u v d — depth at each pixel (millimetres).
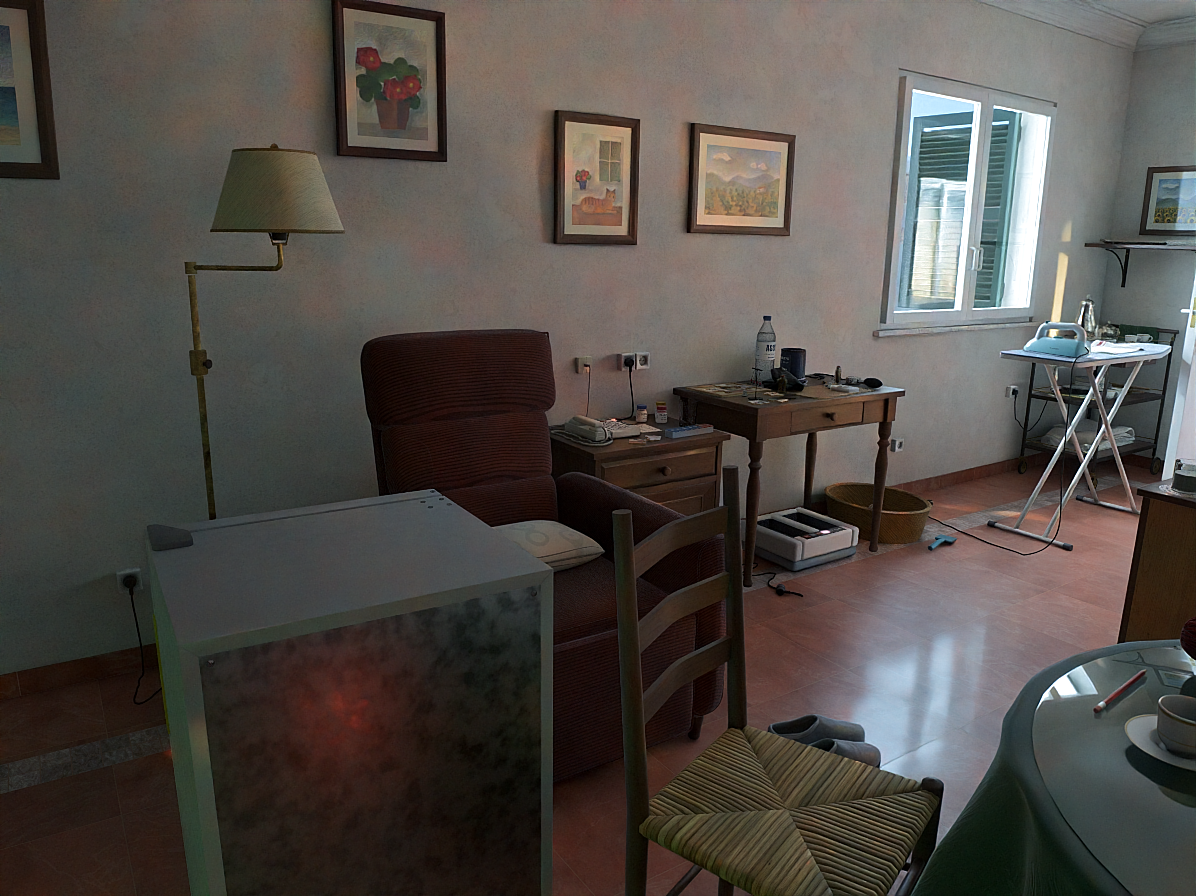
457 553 1238
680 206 3379
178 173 2391
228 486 2643
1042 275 4905
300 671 1024
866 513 3822
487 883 1241
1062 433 4918
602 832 1920
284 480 2736
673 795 1366
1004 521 4168
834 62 3678
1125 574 3494
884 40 3819
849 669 2684
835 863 1215
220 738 988
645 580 2239
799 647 2830
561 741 1905
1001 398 4917
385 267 2778
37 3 2107
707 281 3532
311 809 1068
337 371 2760
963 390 4690
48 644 2445
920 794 1370
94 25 2205
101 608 2507
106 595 2507
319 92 2555
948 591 3305
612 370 3358
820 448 4127
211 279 2496
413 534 1314
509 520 2448
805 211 3758
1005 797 967
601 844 1880
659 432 3141
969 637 2913
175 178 2389
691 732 2286
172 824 1905
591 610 2021
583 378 3291
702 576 2116
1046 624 3018
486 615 1146
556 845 1875
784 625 2993
